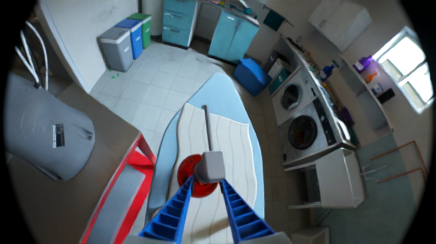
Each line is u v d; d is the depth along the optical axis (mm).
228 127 447
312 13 1496
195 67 1865
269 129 1796
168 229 59
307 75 1406
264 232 57
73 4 427
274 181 1403
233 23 1532
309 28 1776
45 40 419
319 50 1682
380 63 741
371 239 465
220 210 305
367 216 615
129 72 1384
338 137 854
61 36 456
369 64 799
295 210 1296
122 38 1011
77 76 795
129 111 1166
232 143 422
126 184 684
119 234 560
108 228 495
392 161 539
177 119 391
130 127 344
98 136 287
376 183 648
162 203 265
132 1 1178
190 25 1579
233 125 459
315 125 1165
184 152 349
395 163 505
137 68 1461
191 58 1944
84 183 215
